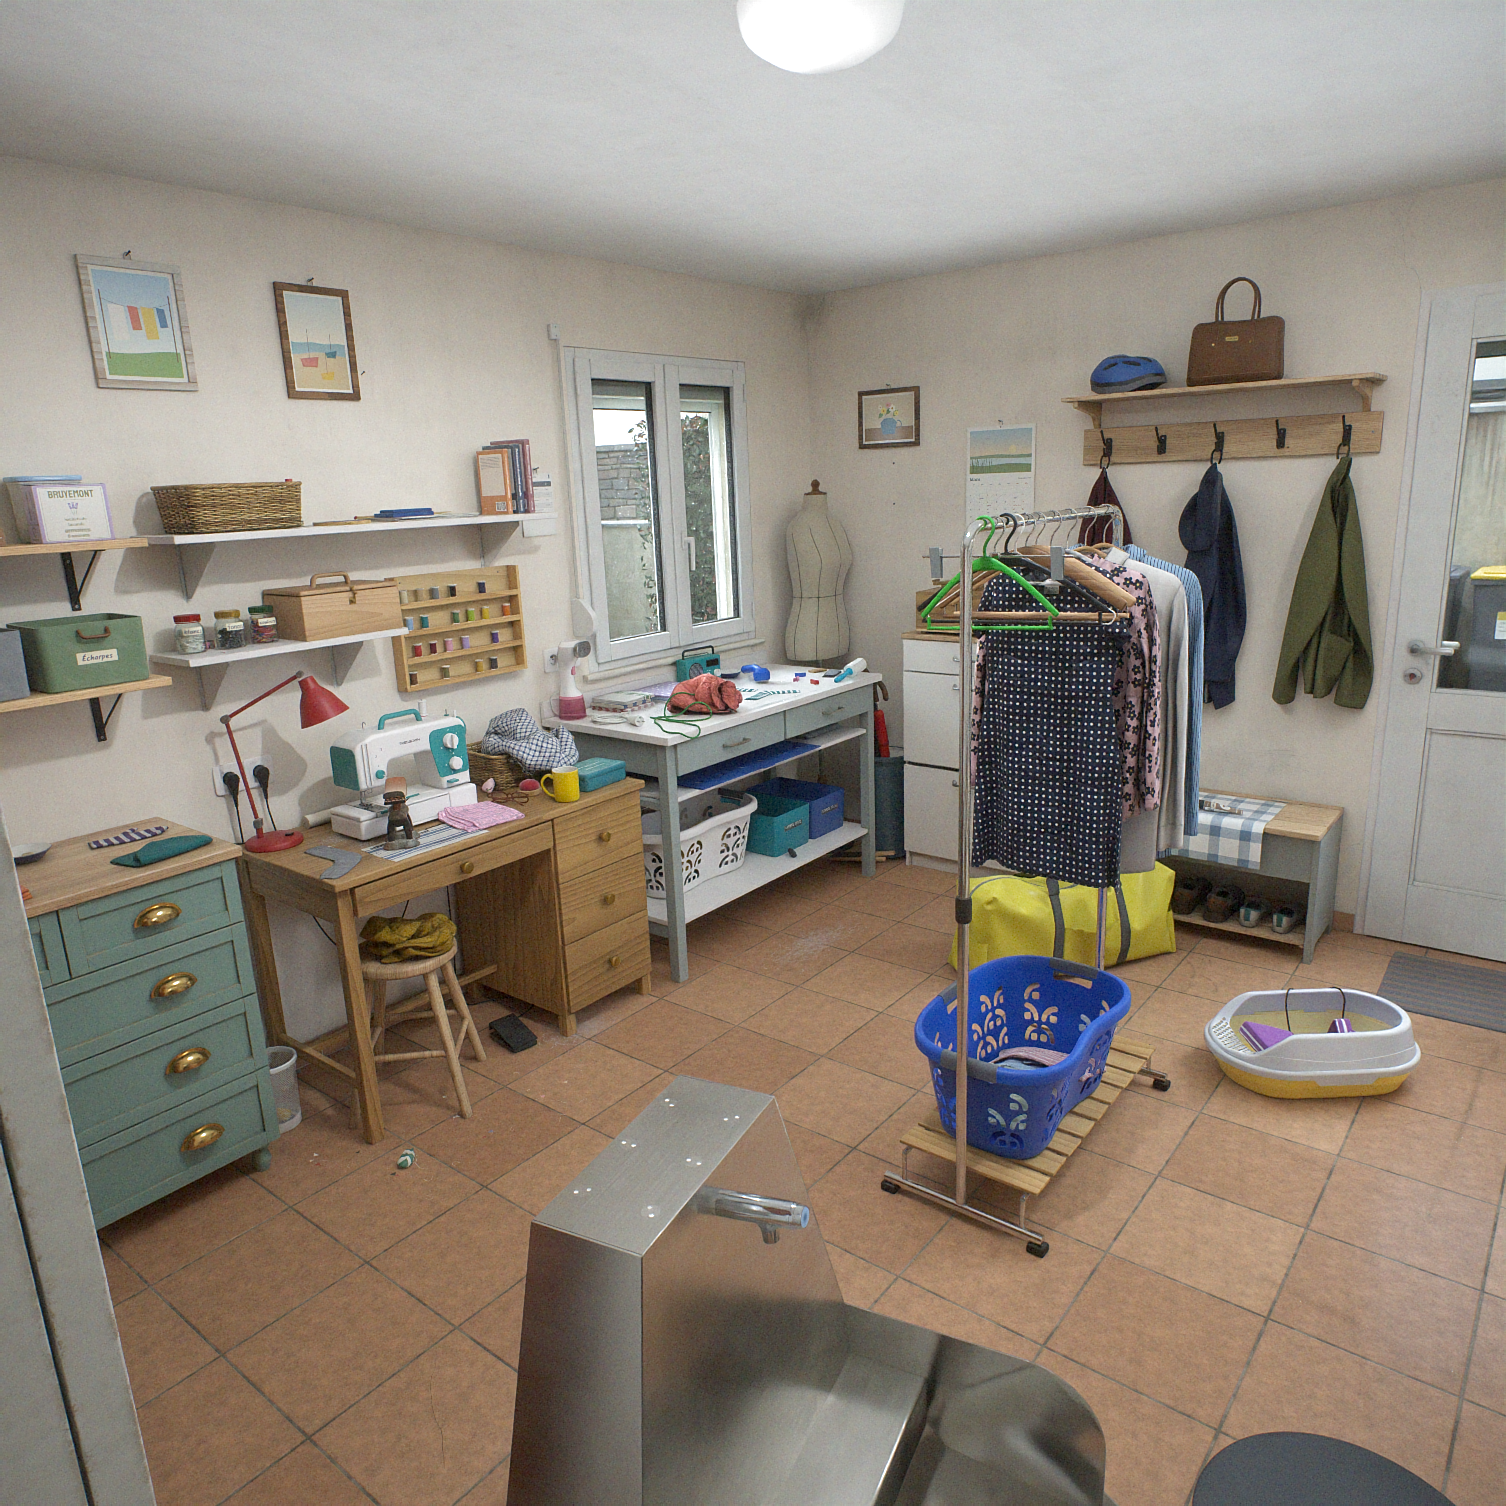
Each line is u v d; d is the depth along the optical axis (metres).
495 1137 2.893
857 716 5.075
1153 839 2.598
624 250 3.690
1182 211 3.459
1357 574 3.576
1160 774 2.564
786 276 4.288
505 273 3.517
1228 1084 2.997
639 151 2.602
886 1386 1.682
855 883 4.590
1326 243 3.512
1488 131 2.728
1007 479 4.356
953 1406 1.683
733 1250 1.417
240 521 2.729
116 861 2.480
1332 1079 2.859
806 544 4.605
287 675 3.107
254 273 2.896
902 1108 2.948
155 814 2.869
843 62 1.743
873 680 4.417
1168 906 3.846
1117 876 2.502
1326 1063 2.867
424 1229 2.543
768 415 4.654
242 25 1.822
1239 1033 3.192
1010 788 2.606
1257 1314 2.187
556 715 3.895
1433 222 3.327
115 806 2.789
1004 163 2.833
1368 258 3.450
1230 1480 1.213
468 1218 2.575
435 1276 2.389
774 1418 1.506
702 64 2.076
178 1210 2.649
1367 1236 2.393
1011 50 2.071
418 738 3.089
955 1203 2.494
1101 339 4.016
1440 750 3.621
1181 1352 2.102
